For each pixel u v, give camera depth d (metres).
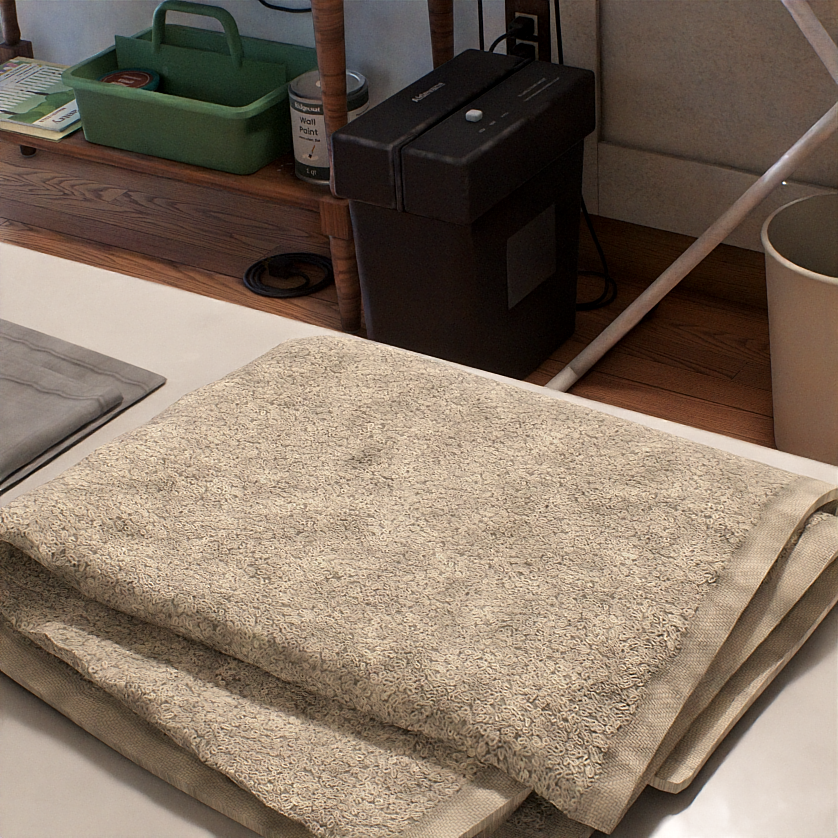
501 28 2.706
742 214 2.261
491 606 0.555
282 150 2.737
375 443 0.634
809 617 0.584
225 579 0.574
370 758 0.527
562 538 0.583
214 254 2.902
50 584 0.596
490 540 0.584
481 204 2.292
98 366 0.748
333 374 0.671
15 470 0.687
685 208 2.642
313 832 0.511
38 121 2.885
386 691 0.533
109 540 0.588
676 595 0.557
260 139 2.681
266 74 2.715
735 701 0.552
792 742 0.547
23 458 0.687
